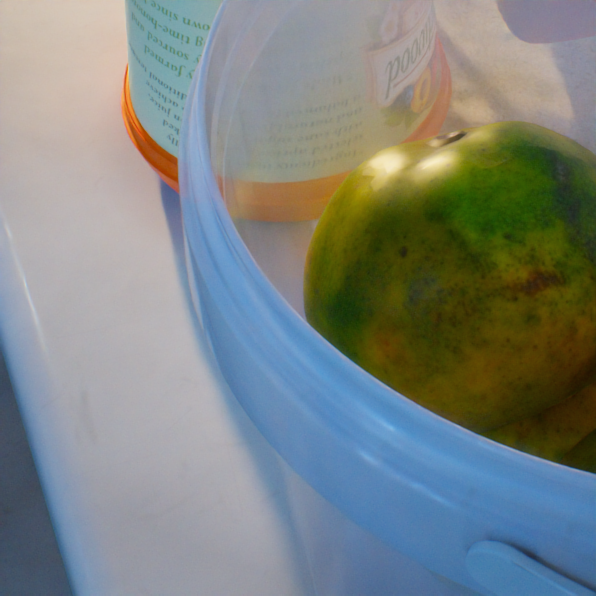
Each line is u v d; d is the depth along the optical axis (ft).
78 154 1.918
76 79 2.014
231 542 1.538
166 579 1.511
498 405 1.163
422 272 1.144
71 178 1.890
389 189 1.191
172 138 1.779
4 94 1.996
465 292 1.134
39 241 1.819
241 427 1.634
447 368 1.144
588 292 1.156
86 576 1.527
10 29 2.085
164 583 1.508
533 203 1.162
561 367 1.156
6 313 1.760
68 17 2.100
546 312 1.140
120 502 1.572
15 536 4.743
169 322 1.733
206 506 1.567
